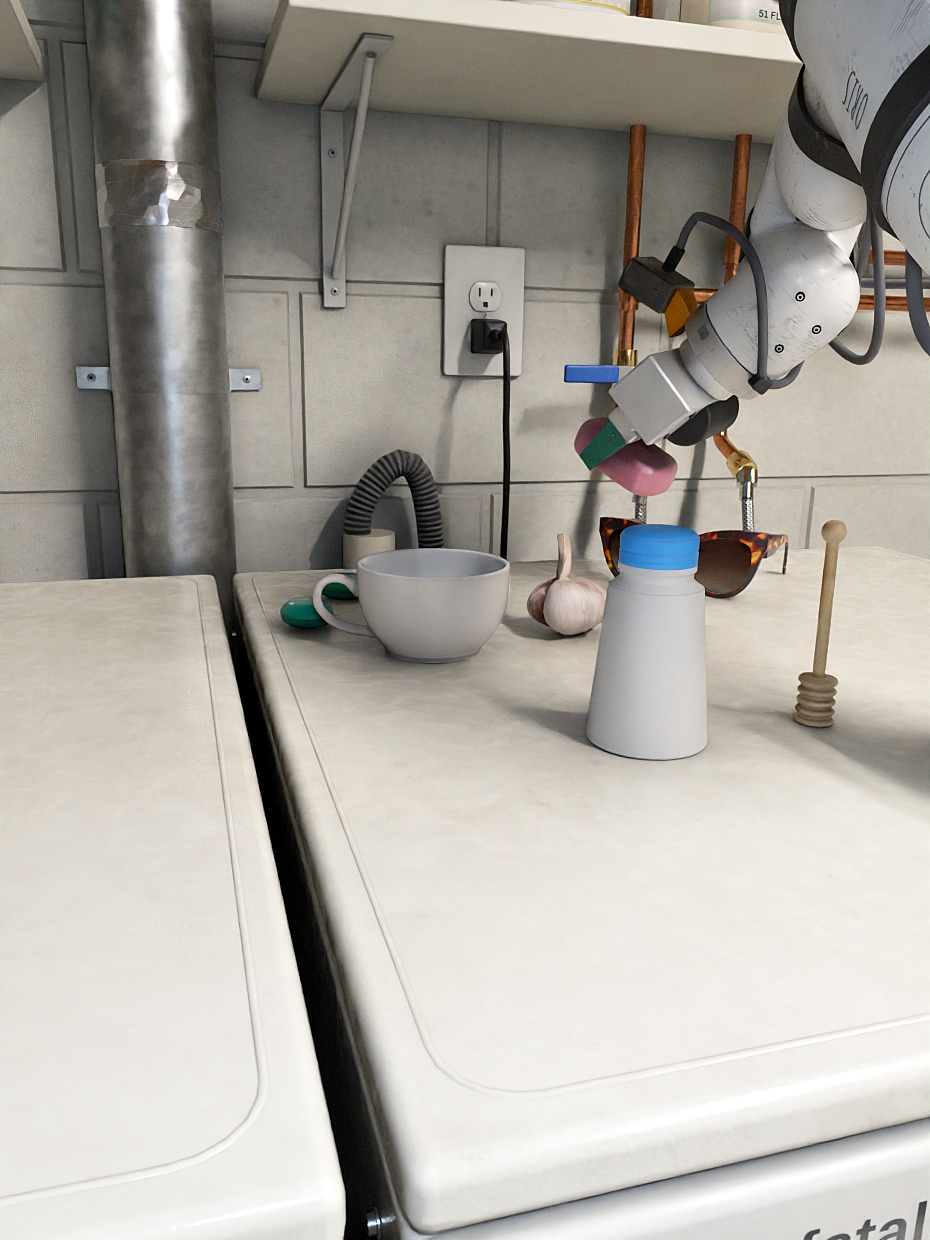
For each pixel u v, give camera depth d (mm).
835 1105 268
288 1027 285
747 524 1050
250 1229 225
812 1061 275
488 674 608
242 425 986
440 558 689
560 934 334
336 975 348
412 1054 275
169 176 807
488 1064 272
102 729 509
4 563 957
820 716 525
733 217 1038
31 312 909
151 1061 271
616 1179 252
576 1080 266
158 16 778
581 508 1111
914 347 1179
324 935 373
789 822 418
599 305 1058
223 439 894
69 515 962
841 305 656
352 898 354
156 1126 248
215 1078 265
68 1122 249
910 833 410
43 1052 273
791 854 391
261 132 924
